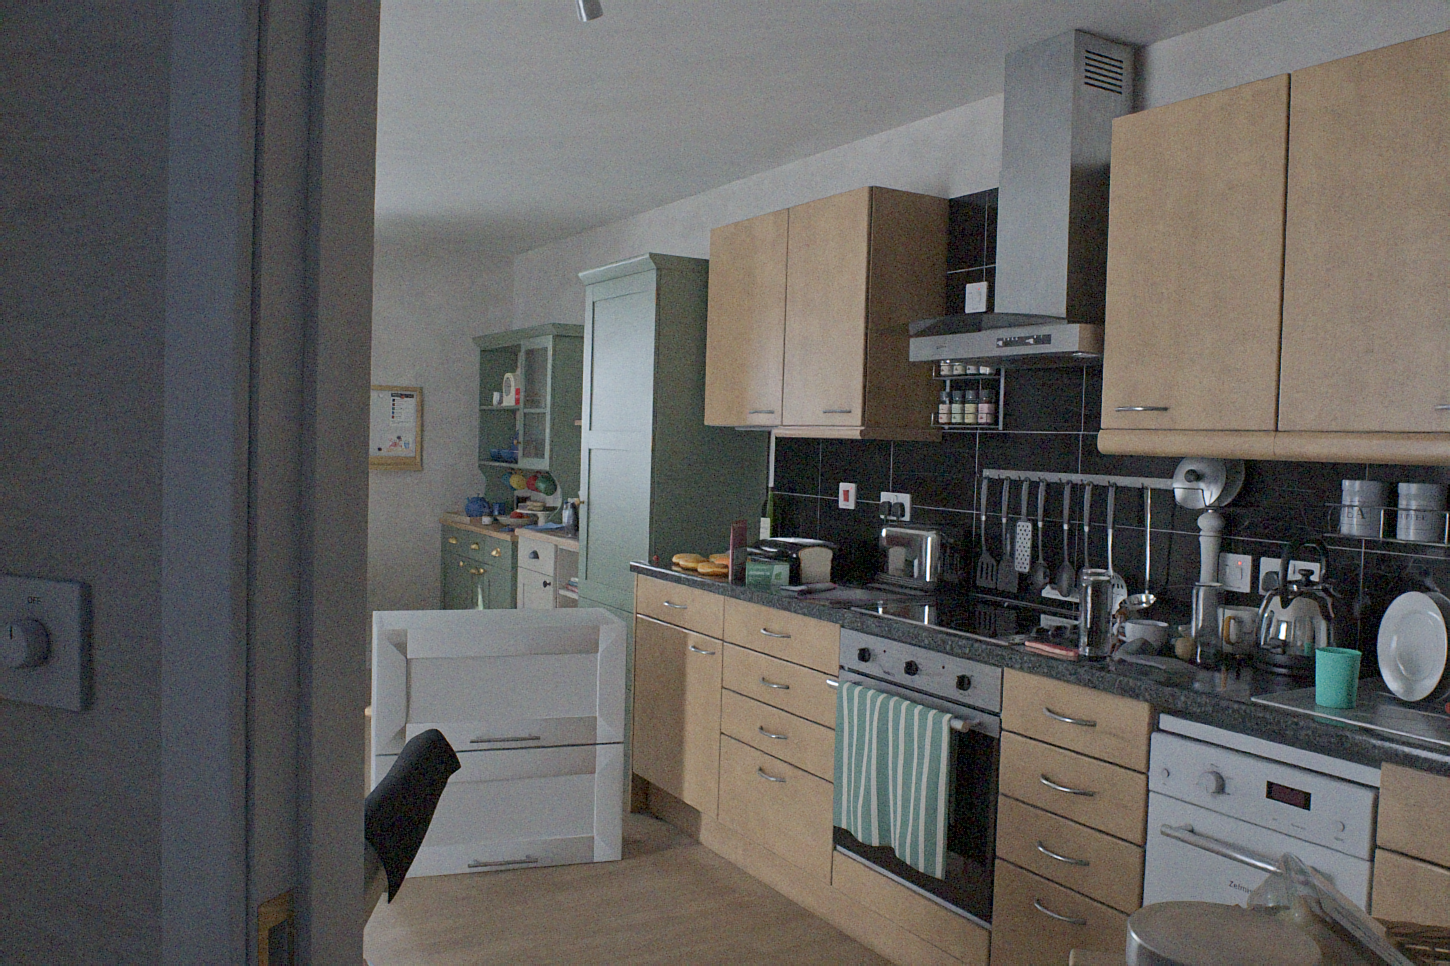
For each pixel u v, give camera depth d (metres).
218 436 0.689
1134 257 2.573
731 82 3.368
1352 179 2.136
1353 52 2.459
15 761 0.783
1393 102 2.067
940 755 2.620
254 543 0.700
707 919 3.226
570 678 3.584
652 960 2.958
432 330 6.577
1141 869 2.229
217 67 0.683
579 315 5.988
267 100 0.690
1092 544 3.072
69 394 0.754
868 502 3.899
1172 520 2.854
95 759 0.755
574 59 3.199
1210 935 0.777
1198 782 2.091
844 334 3.498
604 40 3.037
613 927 3.152
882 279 3.445
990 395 3.353
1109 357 2.633
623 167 4.481
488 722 3.502
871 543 3.884
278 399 0.712
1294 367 2.239
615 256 5.624
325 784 0.749
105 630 0.748
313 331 0.727
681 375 4.216
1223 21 2.738
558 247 6.235
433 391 6.598
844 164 4.040
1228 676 2.275
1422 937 1.025
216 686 0.695
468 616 3.673
